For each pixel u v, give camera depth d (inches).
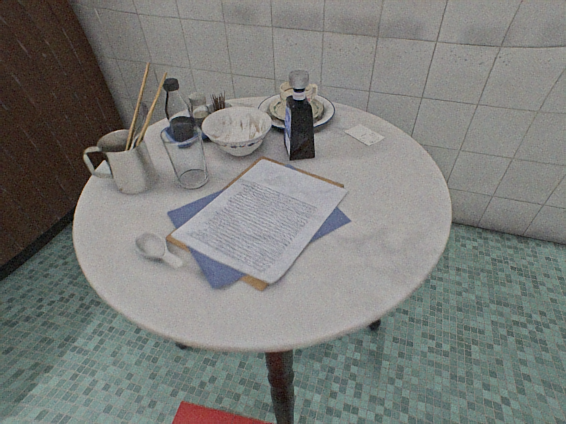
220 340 18.52
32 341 49.45
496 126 51.34
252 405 43.03
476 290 54.91
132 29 58.72
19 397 44.67
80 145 63.48
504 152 53.62
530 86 46.60
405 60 49.00
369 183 28.07
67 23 57.41
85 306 53.22
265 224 24.47
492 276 56.83
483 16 43.05
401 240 23.59
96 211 25.83
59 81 57.47
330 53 51.46
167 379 45.33
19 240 56.53
